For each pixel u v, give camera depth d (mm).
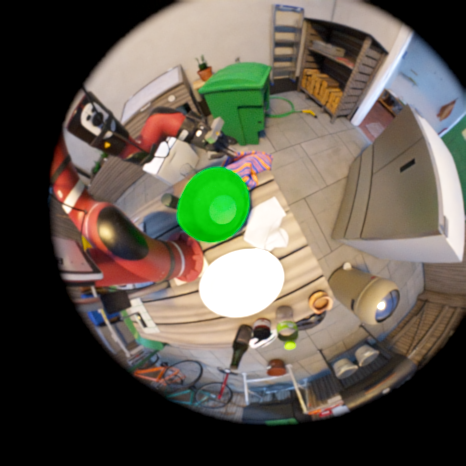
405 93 1256
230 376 640
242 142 1361
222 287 416
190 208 426
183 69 722
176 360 613
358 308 552
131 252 157
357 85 947
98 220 103
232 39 644
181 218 382
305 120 1552
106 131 88
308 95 1652
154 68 498
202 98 1276
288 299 416
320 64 1246
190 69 800
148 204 790
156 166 846
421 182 336
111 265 108
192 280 405
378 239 585
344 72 1074
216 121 341
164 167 904
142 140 217
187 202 416
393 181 558
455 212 216
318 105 1665
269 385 592
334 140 1477
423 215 294
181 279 402
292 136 1469
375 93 937
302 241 473
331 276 1068
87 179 661
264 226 475
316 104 1670
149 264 200
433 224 231
